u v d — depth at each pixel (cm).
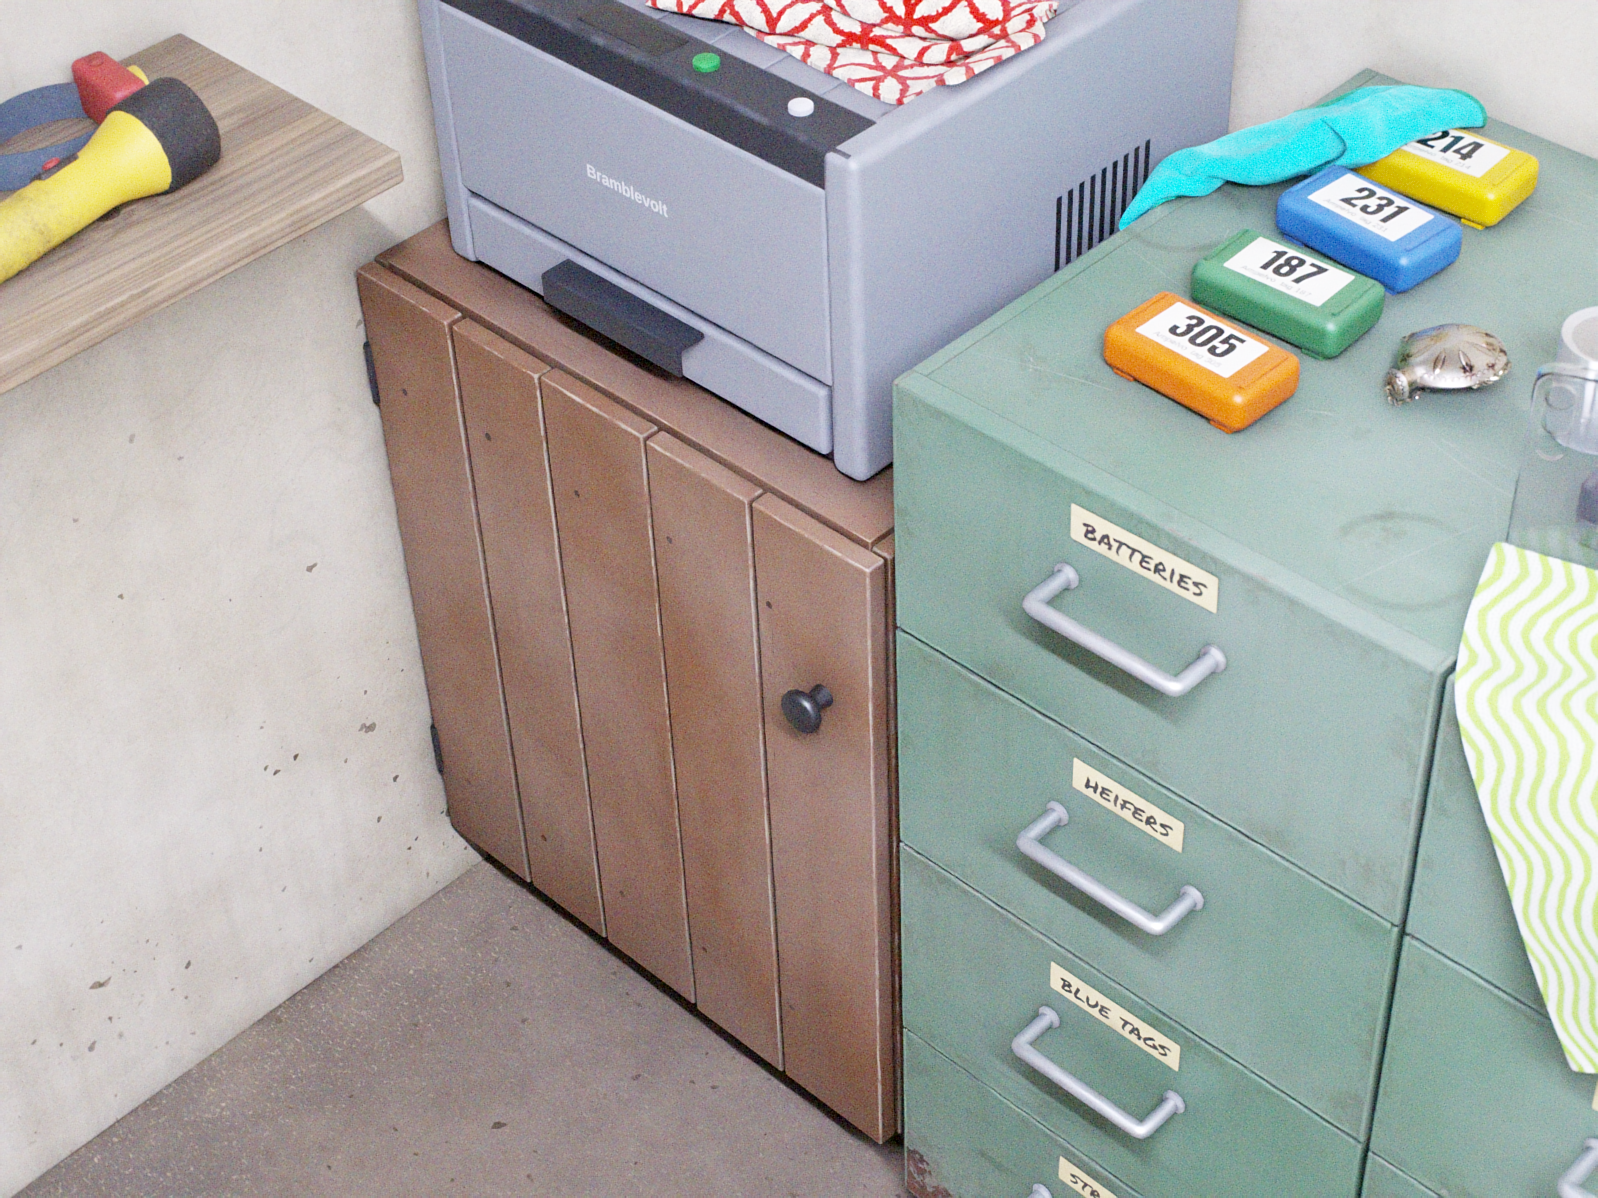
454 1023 239.5
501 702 225.8
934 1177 213.4
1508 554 144.0
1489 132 183.9
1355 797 153.3
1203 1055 177.5
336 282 206.9
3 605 197.0
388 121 203.3
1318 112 181.4
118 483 199.8
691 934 222.2
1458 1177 164.4
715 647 195.8
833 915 203.5
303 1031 239.5
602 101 180.6
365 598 225.5
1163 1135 186.1
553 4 181.5
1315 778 155.0
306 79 195.6
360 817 238.0
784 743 195.8
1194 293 168.7
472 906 250.0
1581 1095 152.4
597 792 221.4
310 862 235.7
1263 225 176.4
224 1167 228.6
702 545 190.0
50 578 199.1
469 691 229.0
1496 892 148.8
